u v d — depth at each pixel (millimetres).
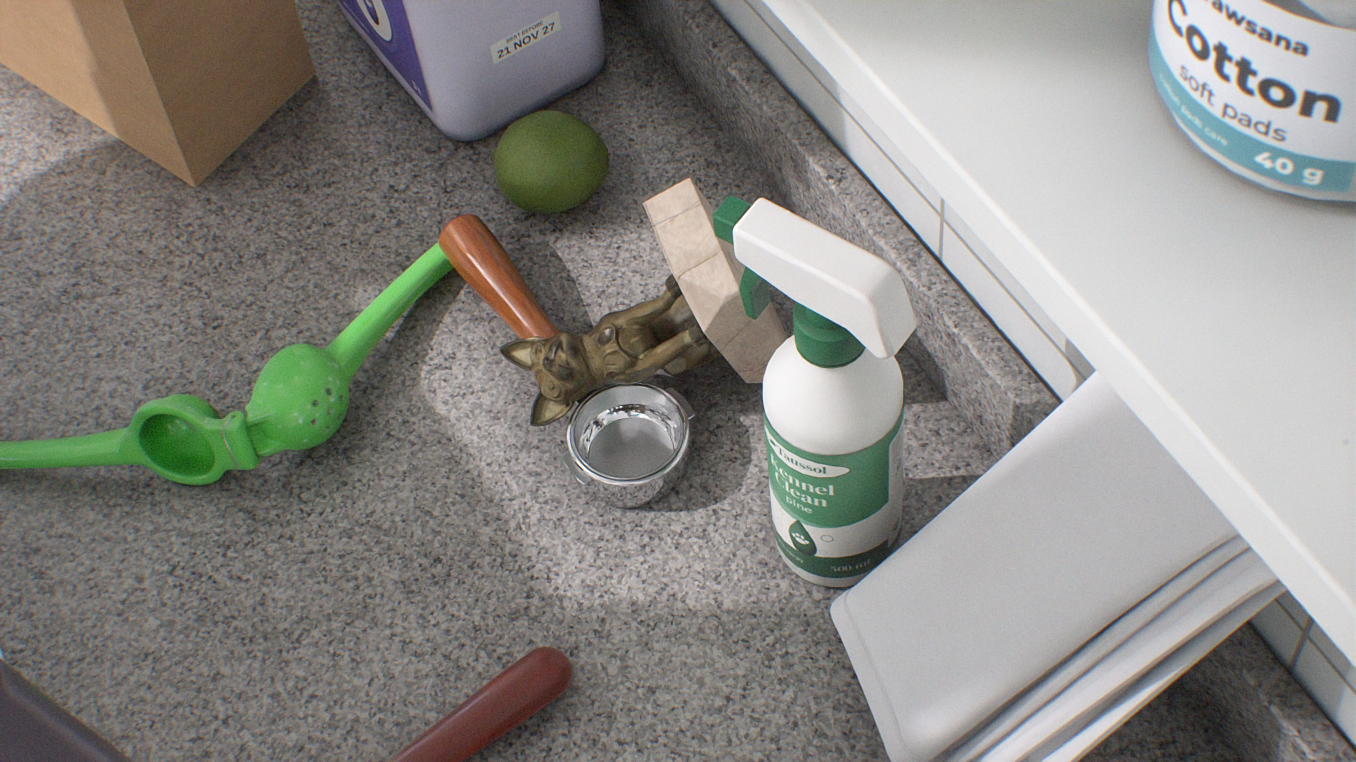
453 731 935
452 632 996
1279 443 411
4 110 1263
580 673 976
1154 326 432
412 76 1180
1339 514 399
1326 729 844
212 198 1194
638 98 1209
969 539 879
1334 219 445
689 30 1152
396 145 1205
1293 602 838
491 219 1161
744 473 1037
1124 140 465
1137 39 485
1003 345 985
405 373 1098
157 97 1130
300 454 1072
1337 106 414
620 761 945
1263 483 405
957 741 911
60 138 1241
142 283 1158
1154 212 451
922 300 1015
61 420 1102
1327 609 395
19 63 1267
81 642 1013
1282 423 414
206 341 1127
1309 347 425
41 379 1122
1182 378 423
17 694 415
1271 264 439
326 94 1239
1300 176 436
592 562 1014
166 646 1007
